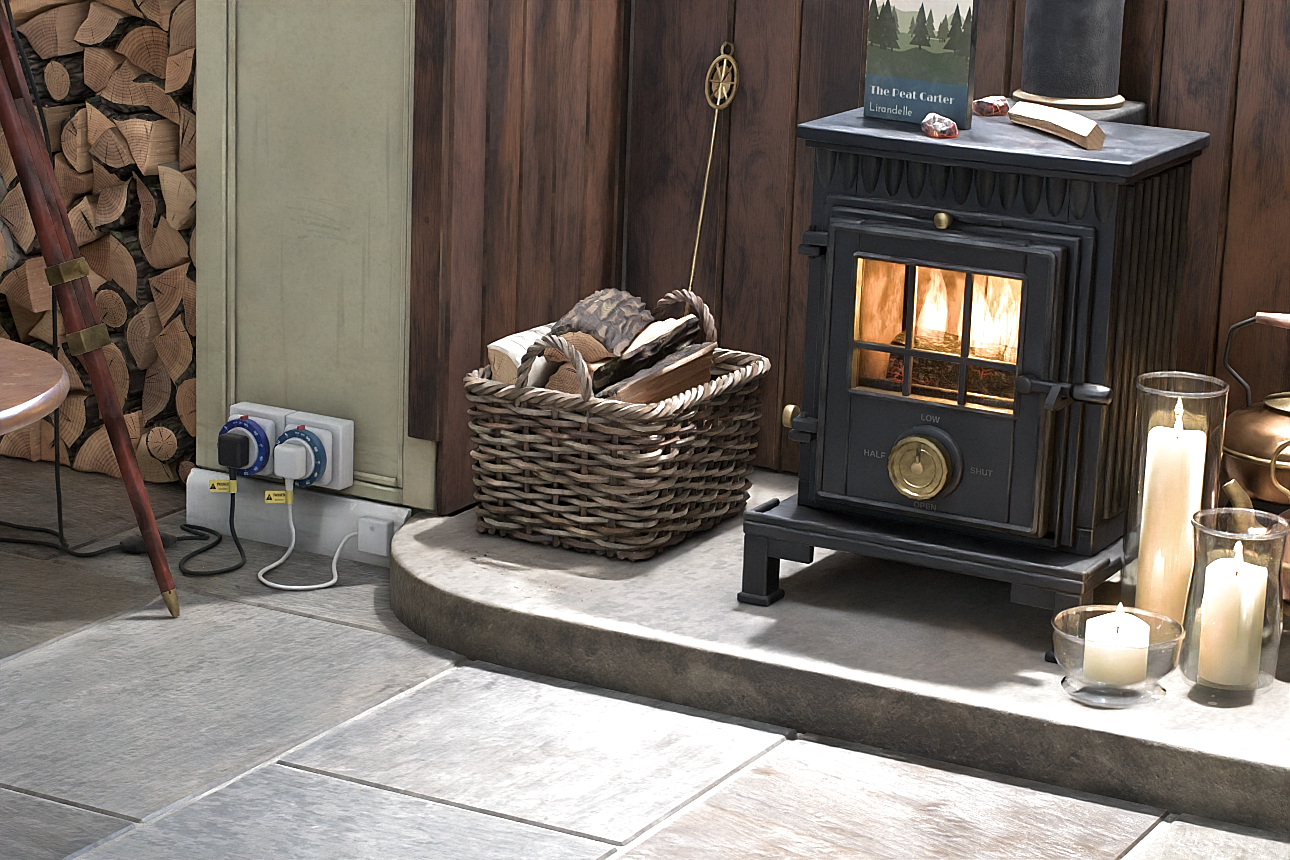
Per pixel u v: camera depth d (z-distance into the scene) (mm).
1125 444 3429
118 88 4060
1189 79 3695
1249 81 3660
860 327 3435
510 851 2957
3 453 4270
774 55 3952
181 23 3962
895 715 3255
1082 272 3317
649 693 3397
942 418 3391
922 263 3361
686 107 4028
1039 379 3317
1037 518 3357
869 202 3421
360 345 3822
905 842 3016
